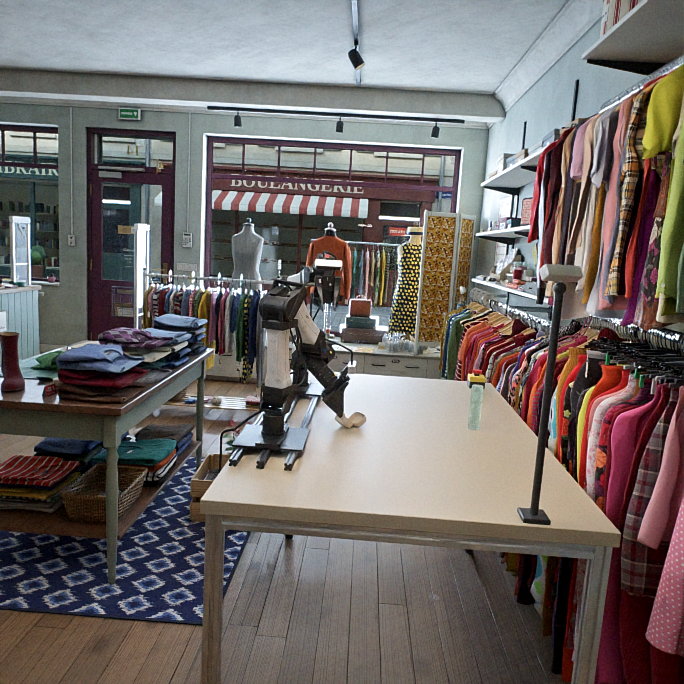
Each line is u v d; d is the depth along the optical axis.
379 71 5.059
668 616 1.363
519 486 1.547
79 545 2.730
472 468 1.658
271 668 2.021
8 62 5.472
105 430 2.330
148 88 5.676
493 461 1.725
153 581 2.480
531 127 4.646
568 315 2.188
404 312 6.192
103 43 4.760
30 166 6.772
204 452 4.039
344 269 6.265
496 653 2.167
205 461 3.281
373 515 1.337
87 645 2.079
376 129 6.408
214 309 4.794
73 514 2.588
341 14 3.876
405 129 6.396
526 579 2.279
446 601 2.473
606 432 1.604
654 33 2.162
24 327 5.183
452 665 2.090
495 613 2.410
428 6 3.668
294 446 1.670
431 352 6.216
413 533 1.349
